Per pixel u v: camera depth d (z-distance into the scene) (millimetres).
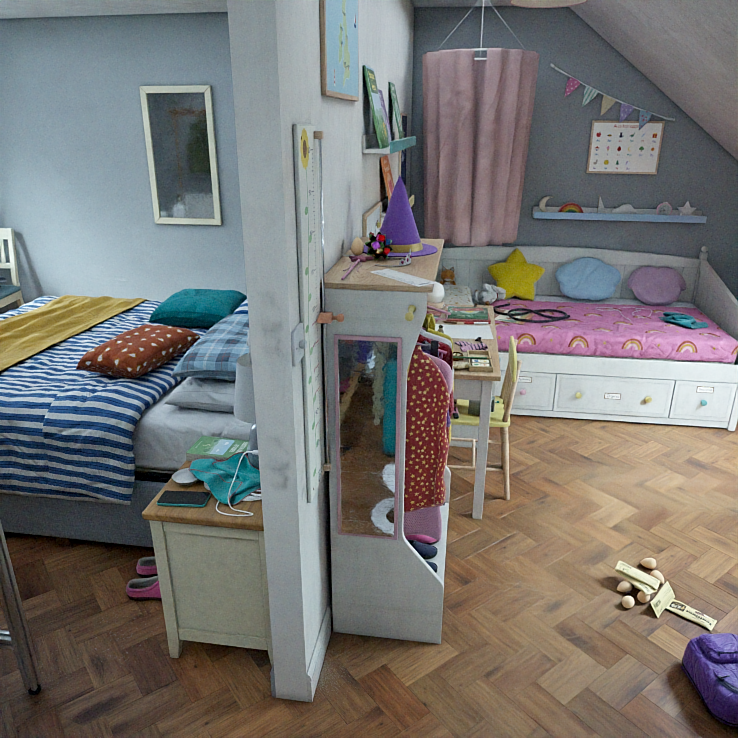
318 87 1635
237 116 1336
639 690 1972
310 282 1618
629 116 4026
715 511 2889
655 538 2701
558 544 2663
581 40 3912
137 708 1906
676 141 4038
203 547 1913
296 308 1543
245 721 1867
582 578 2463
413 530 2171
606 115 4043
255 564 1907
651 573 2442
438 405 1917
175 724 1856
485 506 2926
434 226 3837
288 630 1838
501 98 3424
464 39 4005
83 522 2577
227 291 3446
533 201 4299
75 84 4462
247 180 1382
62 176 4722
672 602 2321
